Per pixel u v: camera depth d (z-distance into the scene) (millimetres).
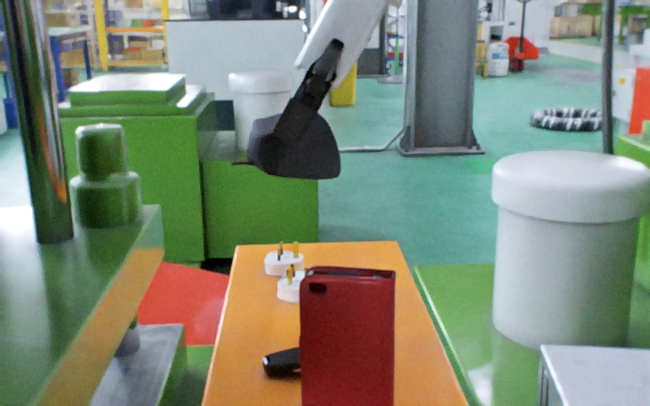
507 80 9462
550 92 8259
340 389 598
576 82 9072
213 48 5495
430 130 5323
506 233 1360
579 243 1267
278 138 686
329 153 724
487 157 5103
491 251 3255
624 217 1244
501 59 9742
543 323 1330
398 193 4222
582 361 738
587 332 1314
